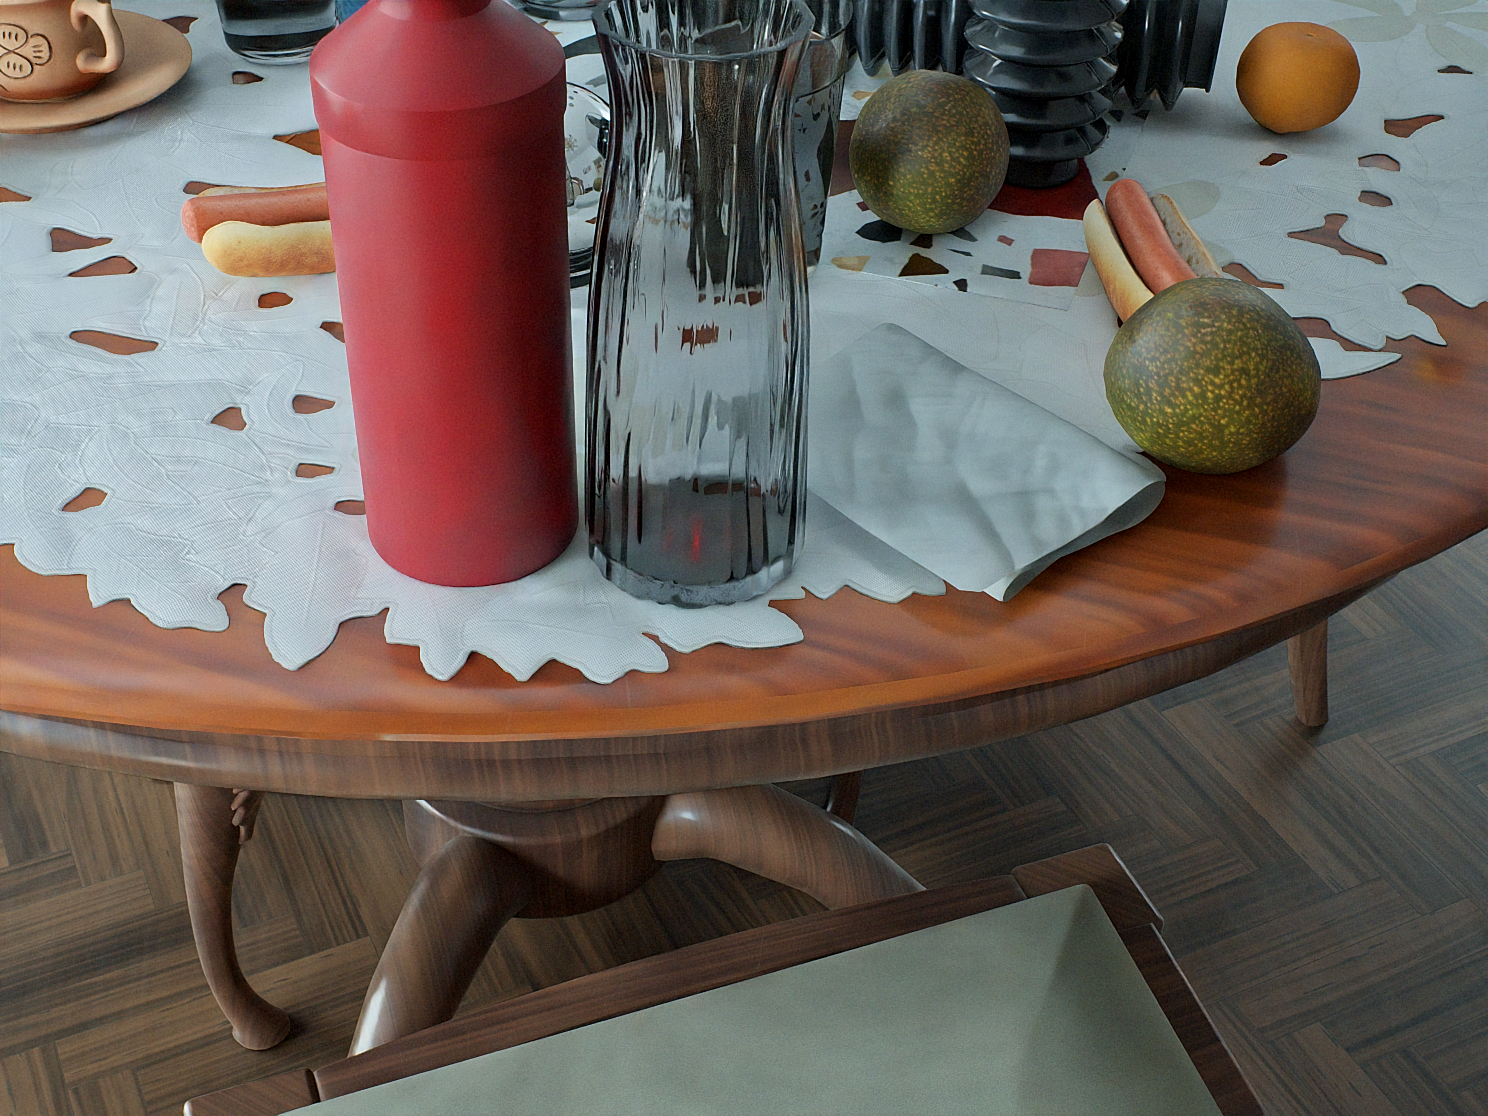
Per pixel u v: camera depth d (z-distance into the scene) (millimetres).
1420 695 1829
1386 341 837
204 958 1428
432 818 1478
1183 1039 950
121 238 883
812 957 985
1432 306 862
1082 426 778
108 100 972
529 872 1472
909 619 681
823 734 757
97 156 947
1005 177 941
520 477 665
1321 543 721
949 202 854
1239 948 1578
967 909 1013
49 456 746
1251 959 1569
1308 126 977
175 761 747
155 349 809
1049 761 1747
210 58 1041
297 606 678
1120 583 700
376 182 592
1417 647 1885
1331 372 814
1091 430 776
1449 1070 1486
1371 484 752
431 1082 874
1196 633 692
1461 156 980
